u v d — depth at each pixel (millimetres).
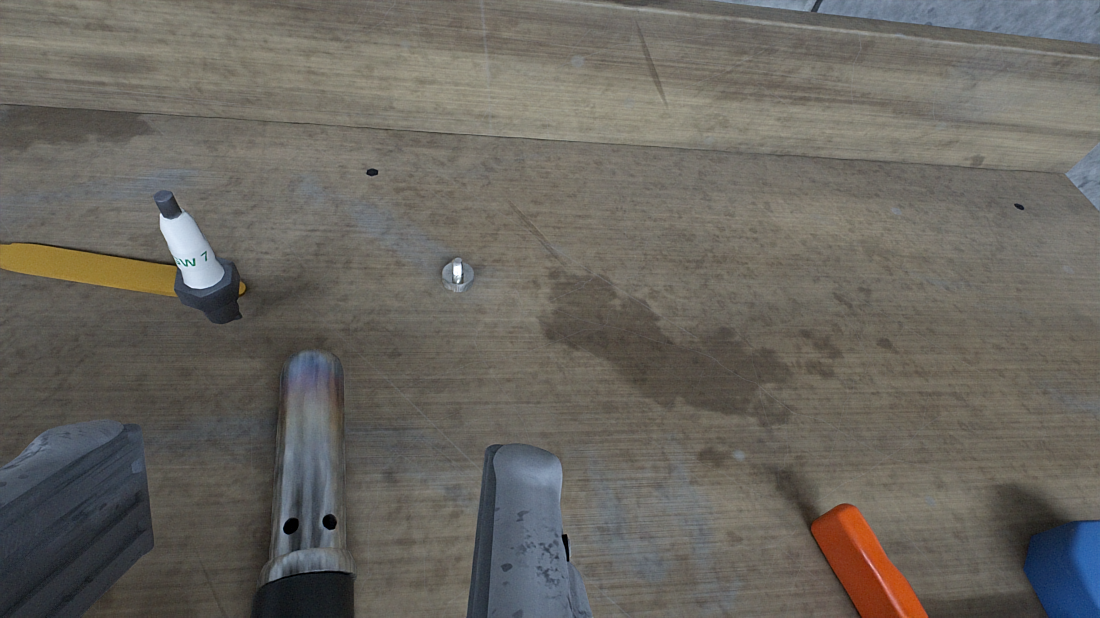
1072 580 224
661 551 227
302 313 269
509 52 325
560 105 355
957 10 362
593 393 266
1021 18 371
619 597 215
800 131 388
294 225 301
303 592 172
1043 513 262
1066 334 335
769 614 219
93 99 325
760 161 396
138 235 283
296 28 304
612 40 325
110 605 191
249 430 233
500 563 72
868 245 358
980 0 358
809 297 324
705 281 319
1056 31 380
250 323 262
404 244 304
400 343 267
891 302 331
